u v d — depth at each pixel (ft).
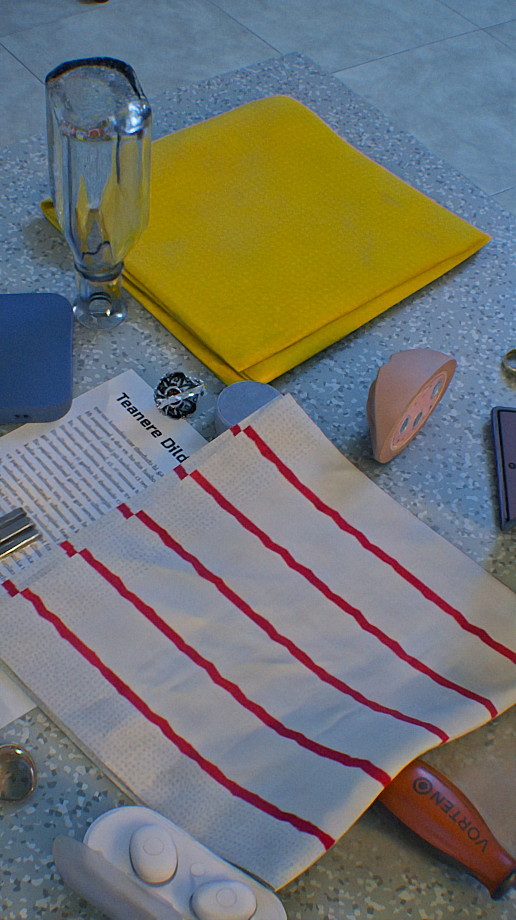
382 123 2.528
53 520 1.811
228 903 1.353
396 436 1.871
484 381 2.050
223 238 2.197
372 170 2.361
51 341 2.000
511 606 1.724
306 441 1.881
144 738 1.574
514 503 1.863
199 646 1.670
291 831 1.438
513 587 1.779
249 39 8.306
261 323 2.060
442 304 2.168
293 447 1.877
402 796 1.467
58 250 2.204
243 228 2.219
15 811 1.508
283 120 2.403
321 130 2.419
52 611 1.691
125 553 1.763
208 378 2.017
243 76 2.615
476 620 1.718
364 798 1.442
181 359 2.041
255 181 2.306
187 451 1.912
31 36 8.209
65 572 1.735
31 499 1.834
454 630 1.708
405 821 1.460
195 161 2.296
